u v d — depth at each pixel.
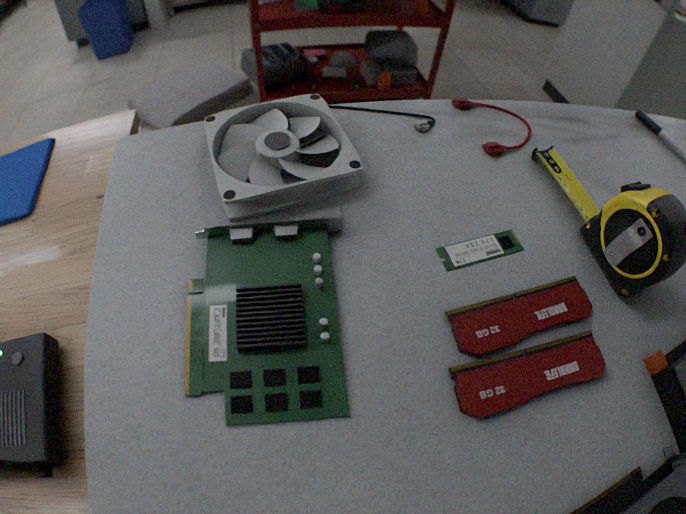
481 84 1.869
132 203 0.300
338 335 0.247
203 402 0.223
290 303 0.252
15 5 3.039
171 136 0.346
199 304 0.251
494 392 0.229
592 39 1.432
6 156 0.405
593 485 0.200
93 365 0.227
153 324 0.247
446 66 1.938
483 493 0.201
